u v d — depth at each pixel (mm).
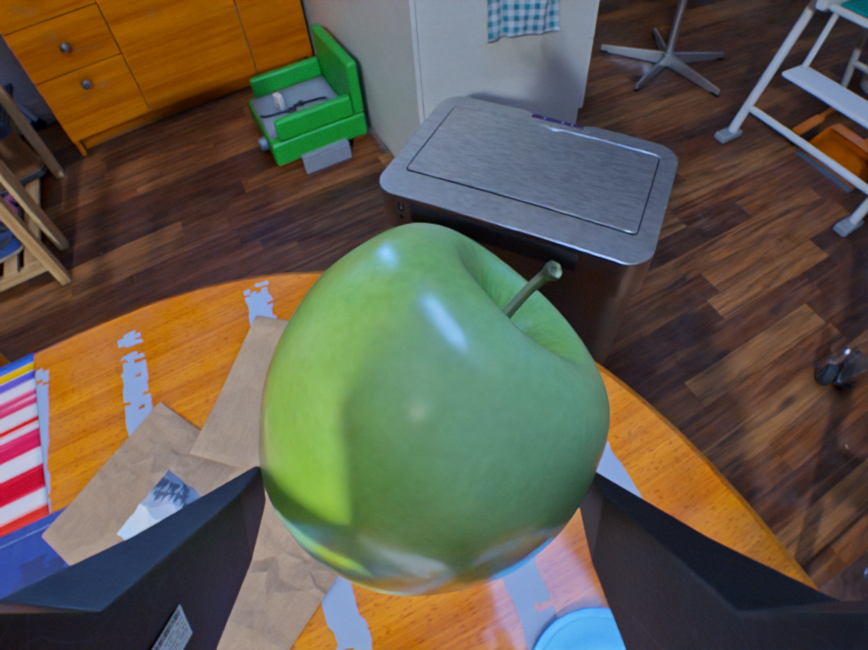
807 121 1660
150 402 406
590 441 92
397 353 84
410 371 83
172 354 432
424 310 86
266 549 335
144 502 354
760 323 1278
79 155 1893
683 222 1493
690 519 331
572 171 778
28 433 394
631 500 102
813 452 1075
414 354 83
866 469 1041
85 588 68
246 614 311
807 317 1279
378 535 88
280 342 107
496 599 313
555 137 828
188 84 1885
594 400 95
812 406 1138
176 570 81
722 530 325
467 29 1236
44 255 1397
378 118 1701
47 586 67
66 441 389
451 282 89
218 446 377
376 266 94
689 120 1780
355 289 93
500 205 743
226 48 1858
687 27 2192
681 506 337
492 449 82
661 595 83
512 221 724
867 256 1384
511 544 91
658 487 346
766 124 1756
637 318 1311
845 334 1242
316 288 104
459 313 85
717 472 350
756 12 2276
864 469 1042
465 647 297
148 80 1798
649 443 364
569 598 310
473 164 797
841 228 1422
